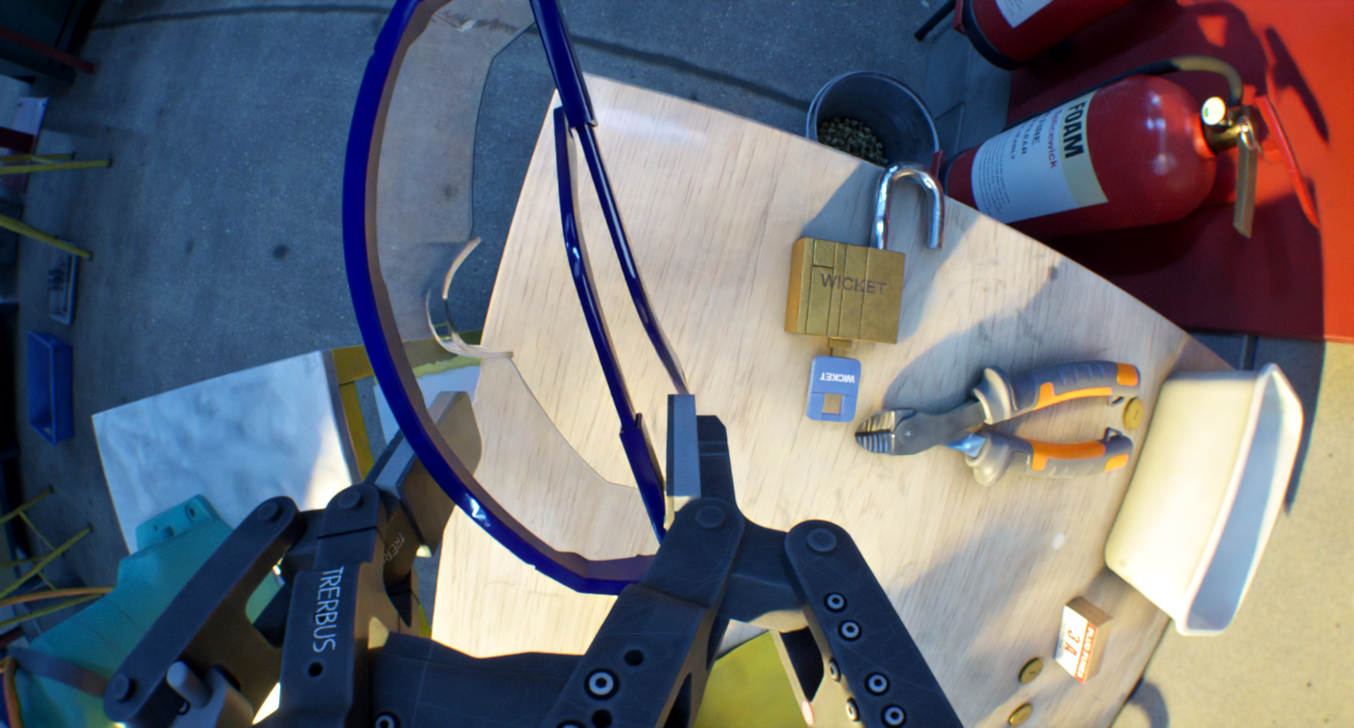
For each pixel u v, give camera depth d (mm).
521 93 1067
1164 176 295
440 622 233
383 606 69
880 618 65
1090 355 252
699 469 96
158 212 981
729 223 229
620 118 221
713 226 228
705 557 76
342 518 78
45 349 916
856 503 245
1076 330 250
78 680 105
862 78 891
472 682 56
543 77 1068
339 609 57
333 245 1057
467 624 235
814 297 214
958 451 248
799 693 74
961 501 251
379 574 72
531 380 227
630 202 224
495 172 1079
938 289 240
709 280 230
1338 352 176
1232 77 220
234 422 304
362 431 349
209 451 303
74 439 984
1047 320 247
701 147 225
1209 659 227
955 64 981
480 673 57
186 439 299
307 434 310
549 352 227
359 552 72
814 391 226
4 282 864
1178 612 179
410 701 52
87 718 98
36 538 964
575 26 1062
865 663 58
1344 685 97
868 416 236
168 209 986
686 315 231
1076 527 262
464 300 1097
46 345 920
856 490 245
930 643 258
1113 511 265
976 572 256
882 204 220
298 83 1005
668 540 79
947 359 243
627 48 1078
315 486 314
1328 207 179
